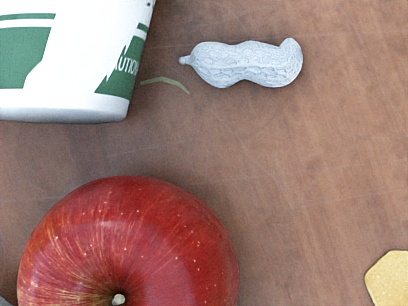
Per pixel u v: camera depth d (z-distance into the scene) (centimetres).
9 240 35.5
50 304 28.5
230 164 34.2
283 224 34.0
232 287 30.5
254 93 33.9
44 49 29.7
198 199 31.6
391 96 33.2
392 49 33.1
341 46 33.4
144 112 34.5
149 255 27.9
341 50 33.4
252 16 33.8
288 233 34.0
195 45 34.1
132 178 30.7
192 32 34.1
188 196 31.0
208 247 29.1
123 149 34.7
